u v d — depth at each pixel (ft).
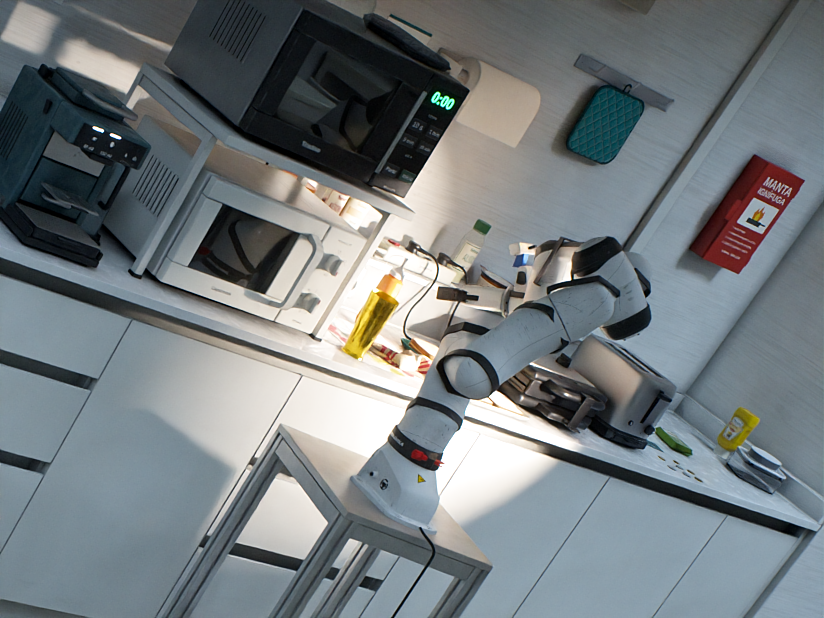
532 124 16.625
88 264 13.079
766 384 18.760
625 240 17.881
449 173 16.536
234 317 13.957
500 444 15.682
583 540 16.814
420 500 13.305
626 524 16.937
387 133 13.616
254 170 14.312
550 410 16.011
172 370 13.781
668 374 19.173
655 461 16.892
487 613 16.822
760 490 18.074
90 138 12.625
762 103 17.638
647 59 16.766
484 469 15.769
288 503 15.033
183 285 13.670
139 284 13.426
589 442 16.242
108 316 13.269
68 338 13.228
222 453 14.439
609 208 17.567
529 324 13.076
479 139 16.468
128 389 13.707
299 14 12.895
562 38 16.240
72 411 13.602
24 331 13.038
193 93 13.790
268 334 14.019
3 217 13.006
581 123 16.727
